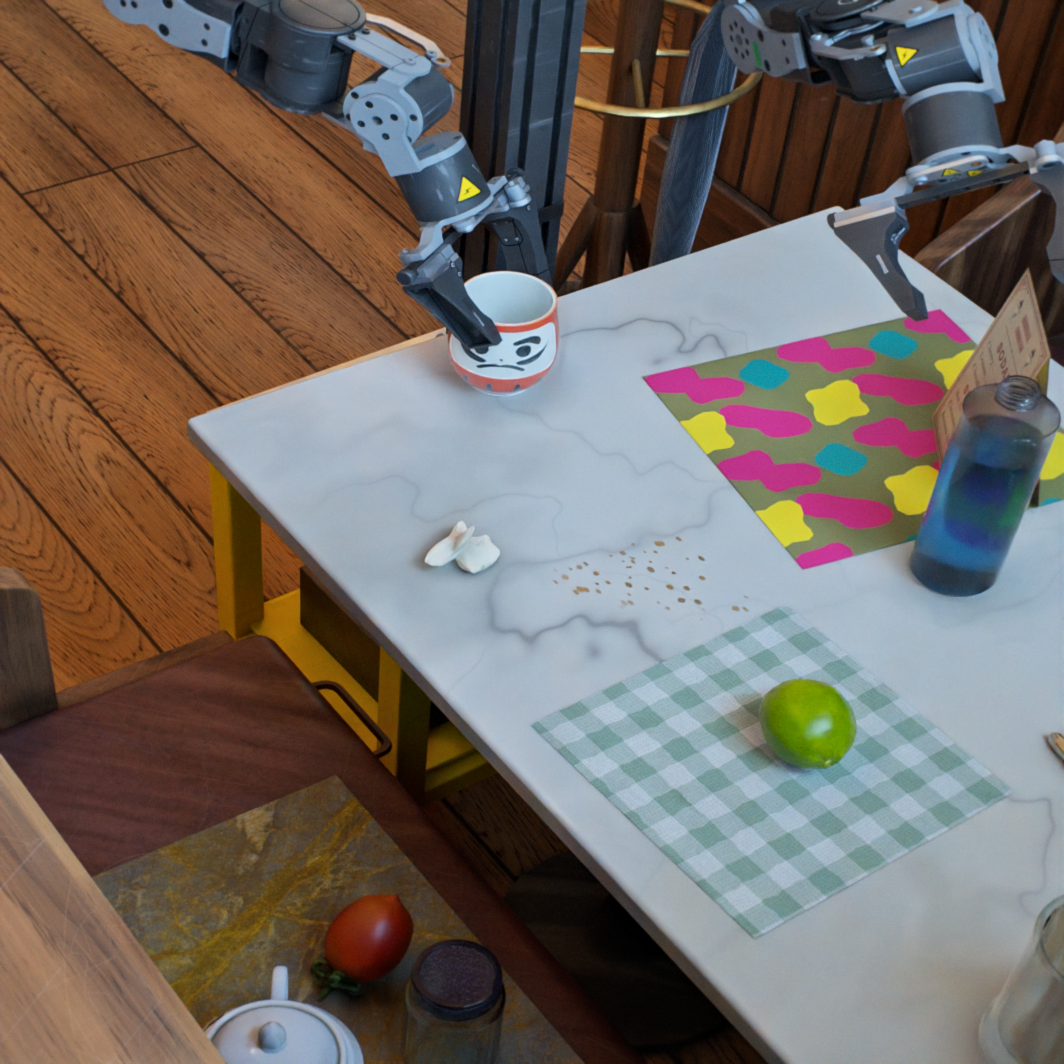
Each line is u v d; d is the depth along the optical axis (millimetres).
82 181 2972
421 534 1474
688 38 2664
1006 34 2209
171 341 2727
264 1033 1324
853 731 1316
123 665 2315
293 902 1553
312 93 1482
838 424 1588
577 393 1597
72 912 660
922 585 1469
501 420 1568
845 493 1532
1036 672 1415
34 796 1612
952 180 1377
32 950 648
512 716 1357
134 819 1602
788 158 2603
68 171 2988
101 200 2942
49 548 2439
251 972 1507
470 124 1658
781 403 1602
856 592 1460
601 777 1324
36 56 3201
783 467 1549
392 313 2799
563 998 1510
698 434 1570
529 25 1541
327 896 1559
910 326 1682
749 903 1261
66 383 2653
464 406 1577
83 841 1584
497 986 1363
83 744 1652
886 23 1444
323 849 1590
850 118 2474
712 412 1589
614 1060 1476
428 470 1523
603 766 1331
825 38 1448
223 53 1483
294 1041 1343
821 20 1441
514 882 2136
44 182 2964
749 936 1244
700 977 1230
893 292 1361
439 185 1468
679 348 1645
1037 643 1435
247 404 1563
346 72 1487
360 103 1435
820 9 1458
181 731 1668
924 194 1374
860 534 1502
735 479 1536
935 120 1356
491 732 1346
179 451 2574
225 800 1621
